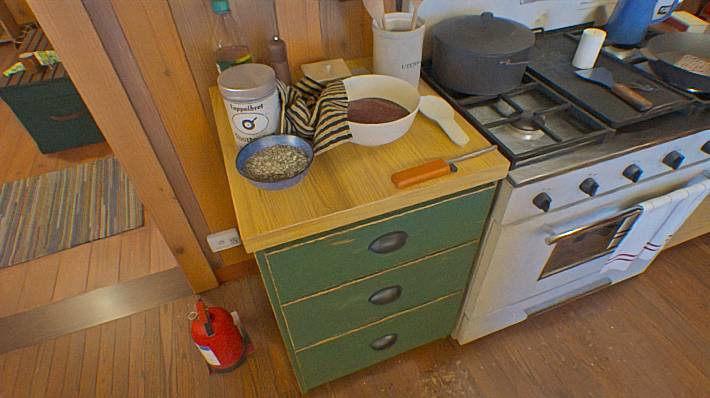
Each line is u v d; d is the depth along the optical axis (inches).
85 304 66.91
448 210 36.14
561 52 50.45
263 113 33.86
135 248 75.48
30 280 70.77
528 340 60.52
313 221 30.56
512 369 57.45
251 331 62.69
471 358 58.74
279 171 32.38
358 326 44.80
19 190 87.98
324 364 48.16
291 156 33.40
